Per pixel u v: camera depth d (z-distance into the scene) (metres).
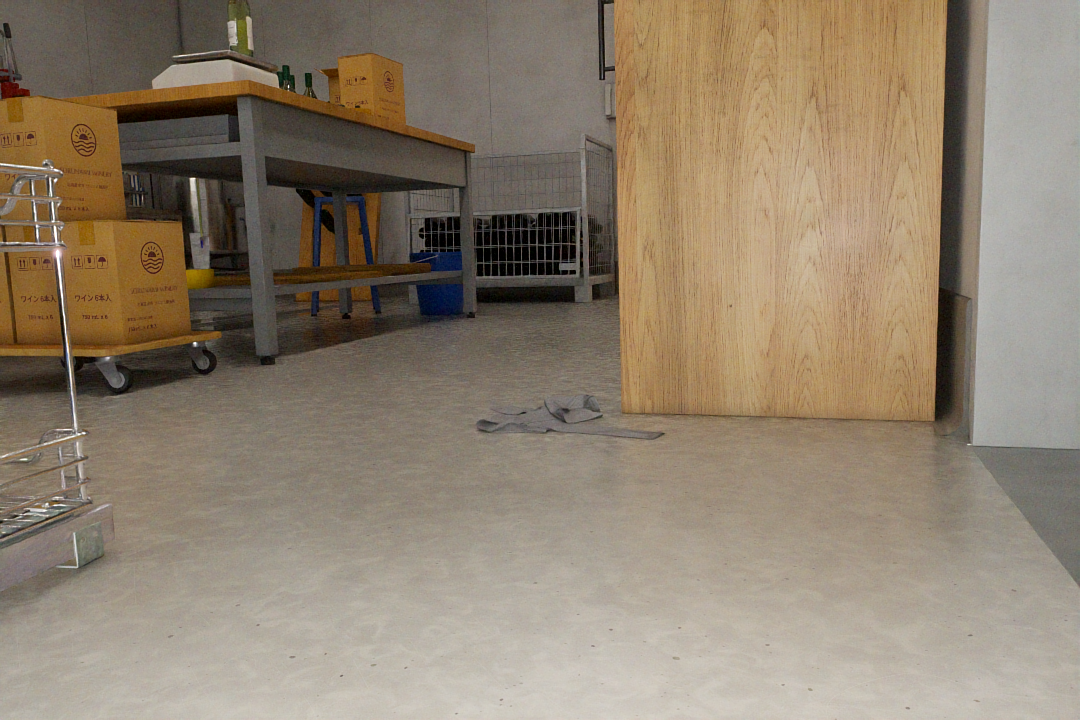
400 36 6.404
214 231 6.419
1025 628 0.753
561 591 0.864
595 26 5.978
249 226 2.683
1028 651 0.711
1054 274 1.340
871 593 0.837
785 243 1.639
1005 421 1.389
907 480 1.222
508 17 6.148
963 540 0.974
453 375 2.388
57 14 5.812
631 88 1.684
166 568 0.963
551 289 6.318
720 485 1.225
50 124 2.264
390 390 2.161
